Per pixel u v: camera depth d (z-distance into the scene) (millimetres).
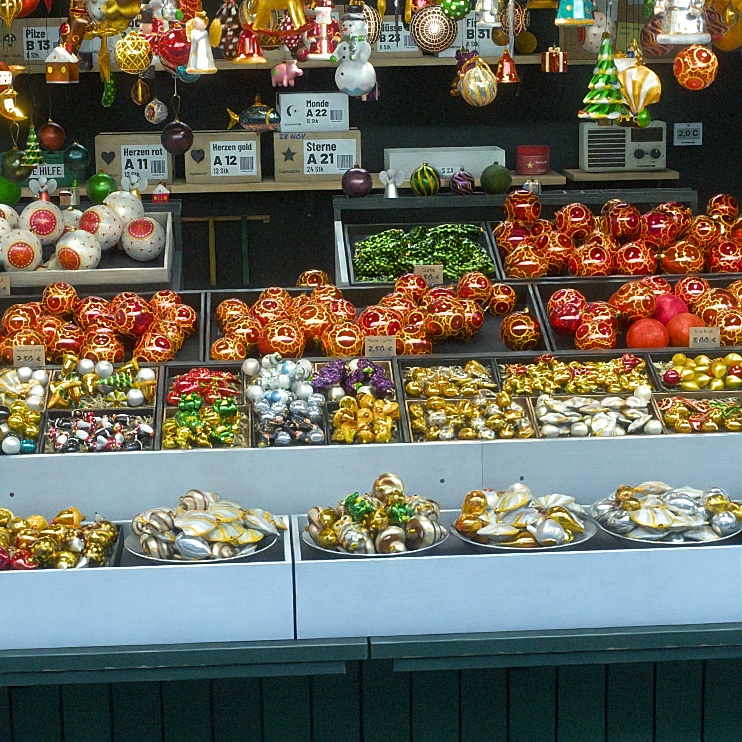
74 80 3004
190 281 5161
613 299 3164
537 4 3307
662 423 2843
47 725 2810
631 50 3051
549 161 5161
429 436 2800
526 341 3077
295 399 2901
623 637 2551
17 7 2639
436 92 5103
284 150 4901
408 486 2779
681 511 2628
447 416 2824
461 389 2911
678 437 2791
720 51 5132
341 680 2825
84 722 2813
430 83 5097
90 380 2932
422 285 3190
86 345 3009
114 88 3308
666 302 3133
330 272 5181
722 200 3454
